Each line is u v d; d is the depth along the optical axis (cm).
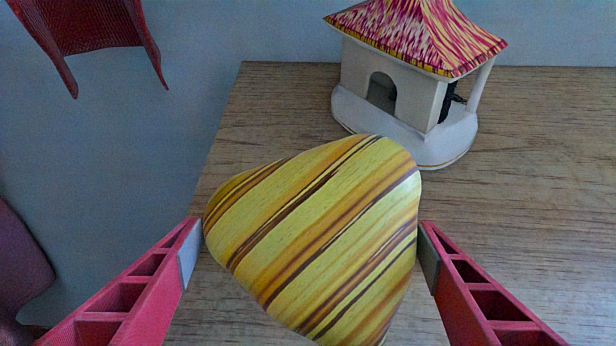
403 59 23.2
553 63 36.8
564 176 26.9
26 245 61.4
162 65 39.9
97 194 55.4
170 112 44.1
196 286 21.7
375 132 28.3
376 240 12.2
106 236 62.9
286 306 12.0
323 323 11.8
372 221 12.3
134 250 65.3
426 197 25.8
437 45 22.5
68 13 35.4
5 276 63.0
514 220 24.4
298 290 11.9
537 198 25.6
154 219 58.7
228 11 35.4
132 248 64.9
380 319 11.8
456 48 22.7
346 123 30.4
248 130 31.0
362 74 28.1
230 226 12.8
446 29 23.2
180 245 12.0
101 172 52.1
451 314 10.6
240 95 34.4
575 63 36.7
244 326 20.0
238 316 20.4
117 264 69.0
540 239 23.4
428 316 20.2
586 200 25.4
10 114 46.0
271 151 29.2
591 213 24.7
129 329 8.7
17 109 45.4
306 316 11.9
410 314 20.3
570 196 25.7
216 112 43.6
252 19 35.8
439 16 23.2
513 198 25.6
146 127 45.9
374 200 12.5
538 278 21.6
